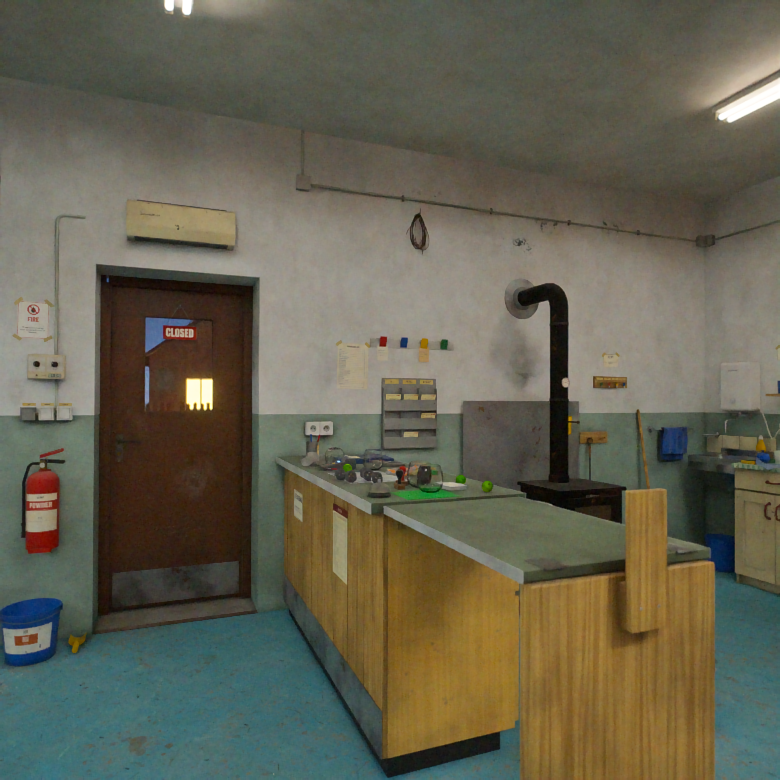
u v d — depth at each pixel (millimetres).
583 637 1214
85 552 3167
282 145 3589
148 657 2893
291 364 3599
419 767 2016
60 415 3089
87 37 2711
